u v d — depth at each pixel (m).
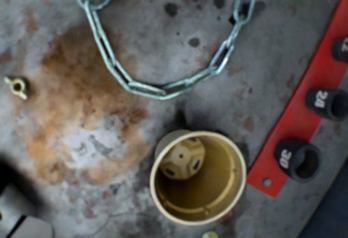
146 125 0.358
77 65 0.329
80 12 0.319
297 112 0.387
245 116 0.381
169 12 0.339
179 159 0.370
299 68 0.385
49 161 0.343
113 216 0.371
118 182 0.364
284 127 0.387
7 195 0.293
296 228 0.436
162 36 0.342
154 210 0.380
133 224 0.379
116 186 0.365
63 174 0.349
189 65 0.355
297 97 0.383
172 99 0.358
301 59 0.383
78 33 0.323
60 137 0.340
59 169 0.347
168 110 0.360
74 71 0.330
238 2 0.341
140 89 0.349
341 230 0.371
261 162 0.390
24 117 0.327
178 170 0.375
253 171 0.390
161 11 0.337
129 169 0.364
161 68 0.349
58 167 0.346
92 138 0.348
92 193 0.360
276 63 0.377
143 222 0.381
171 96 0.343
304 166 0.370
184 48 0.350
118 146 0.356
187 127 0.369
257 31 0.364
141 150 0.362
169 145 0.279
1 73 0.312
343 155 0.429
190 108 0.365
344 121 0.417
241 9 0.354
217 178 0.340
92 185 0.358
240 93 0.374
